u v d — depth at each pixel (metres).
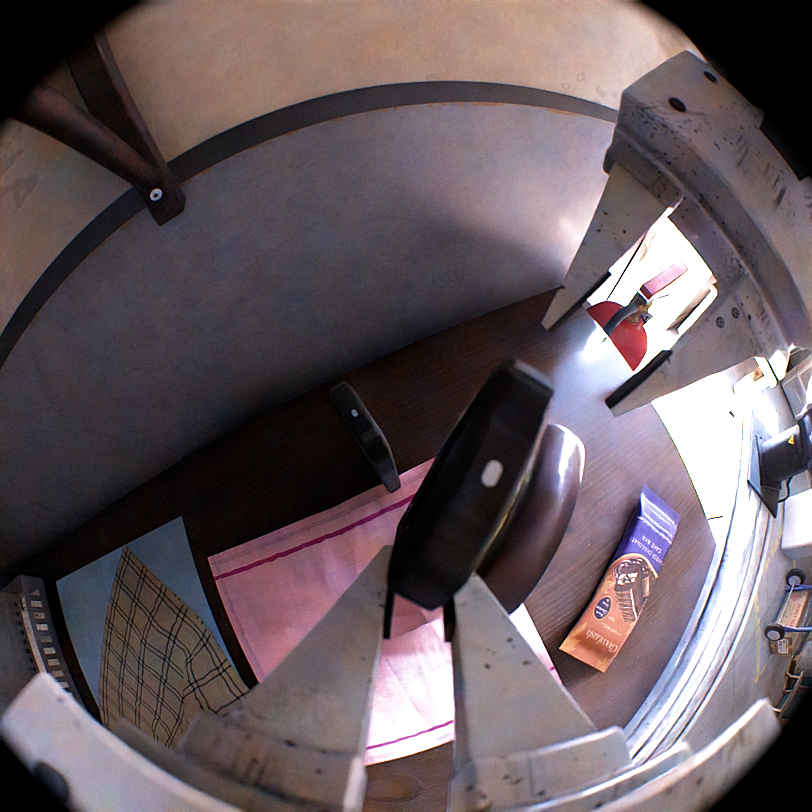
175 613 0.267
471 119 0.140
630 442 0.295
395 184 0.181
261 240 0.179
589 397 0.318
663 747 0.111
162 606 0.271
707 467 0.912
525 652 0.052
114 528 0.314
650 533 0.236
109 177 0.078
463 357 0.349
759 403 0.242
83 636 0.252
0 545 0.207
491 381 0.066
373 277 0.260
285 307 0.246
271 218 0.167
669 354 0.073
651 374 0.078
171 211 0.110
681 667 0.165
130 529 0.312
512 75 0.103
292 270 0.215
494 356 0.346
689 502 0.259
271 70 0.074
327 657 0.052
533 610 0.251
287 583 0.281
